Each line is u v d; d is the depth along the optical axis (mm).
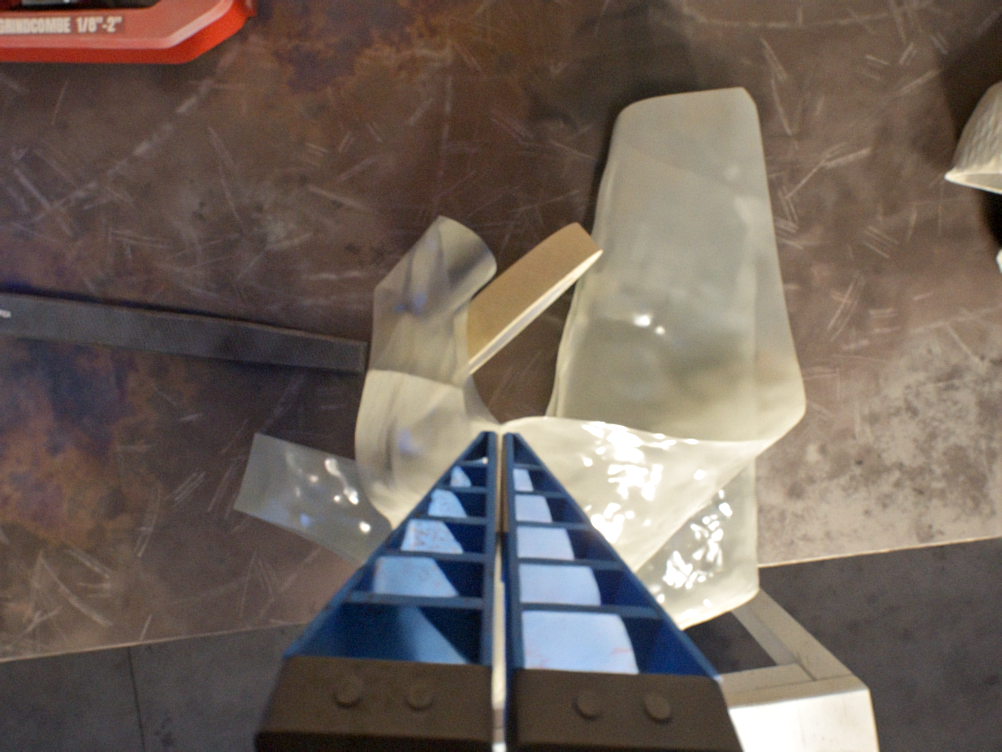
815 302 324
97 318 326
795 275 324
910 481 325
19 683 1267
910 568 1194
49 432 341
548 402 331
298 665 88
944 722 1200
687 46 322
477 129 328
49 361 340
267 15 330
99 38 308
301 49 330
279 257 334
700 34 322
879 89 320
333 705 83
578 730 82
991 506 324
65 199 337
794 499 327
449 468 147
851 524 327
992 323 321
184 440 339
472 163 329
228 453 338
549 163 327
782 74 321
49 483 342
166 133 334
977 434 323
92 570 343
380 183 331
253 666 1248
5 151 338
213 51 332
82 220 337
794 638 441
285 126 332
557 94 326
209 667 1251
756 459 328
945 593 1193
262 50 331
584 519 130
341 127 330
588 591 118
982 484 324
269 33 330
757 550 329
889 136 320
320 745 81
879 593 1197
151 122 334
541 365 330
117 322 326
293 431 336
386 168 330
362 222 332
